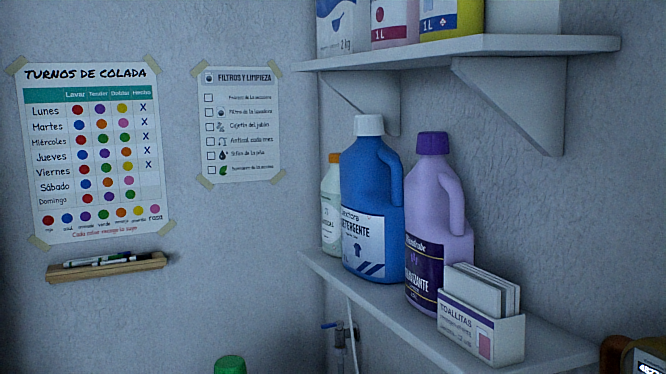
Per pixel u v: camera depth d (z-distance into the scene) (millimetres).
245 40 1475
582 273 763
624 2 670
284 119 1548
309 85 1562
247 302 1582
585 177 744
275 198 1570
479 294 713
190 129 1453
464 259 818
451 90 998
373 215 976
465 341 740
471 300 729
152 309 1481
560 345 750
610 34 691
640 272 682
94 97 1353
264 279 1592
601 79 708
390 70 1142
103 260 1366
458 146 993
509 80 721
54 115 1326
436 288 826
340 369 1468
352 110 1377
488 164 923
